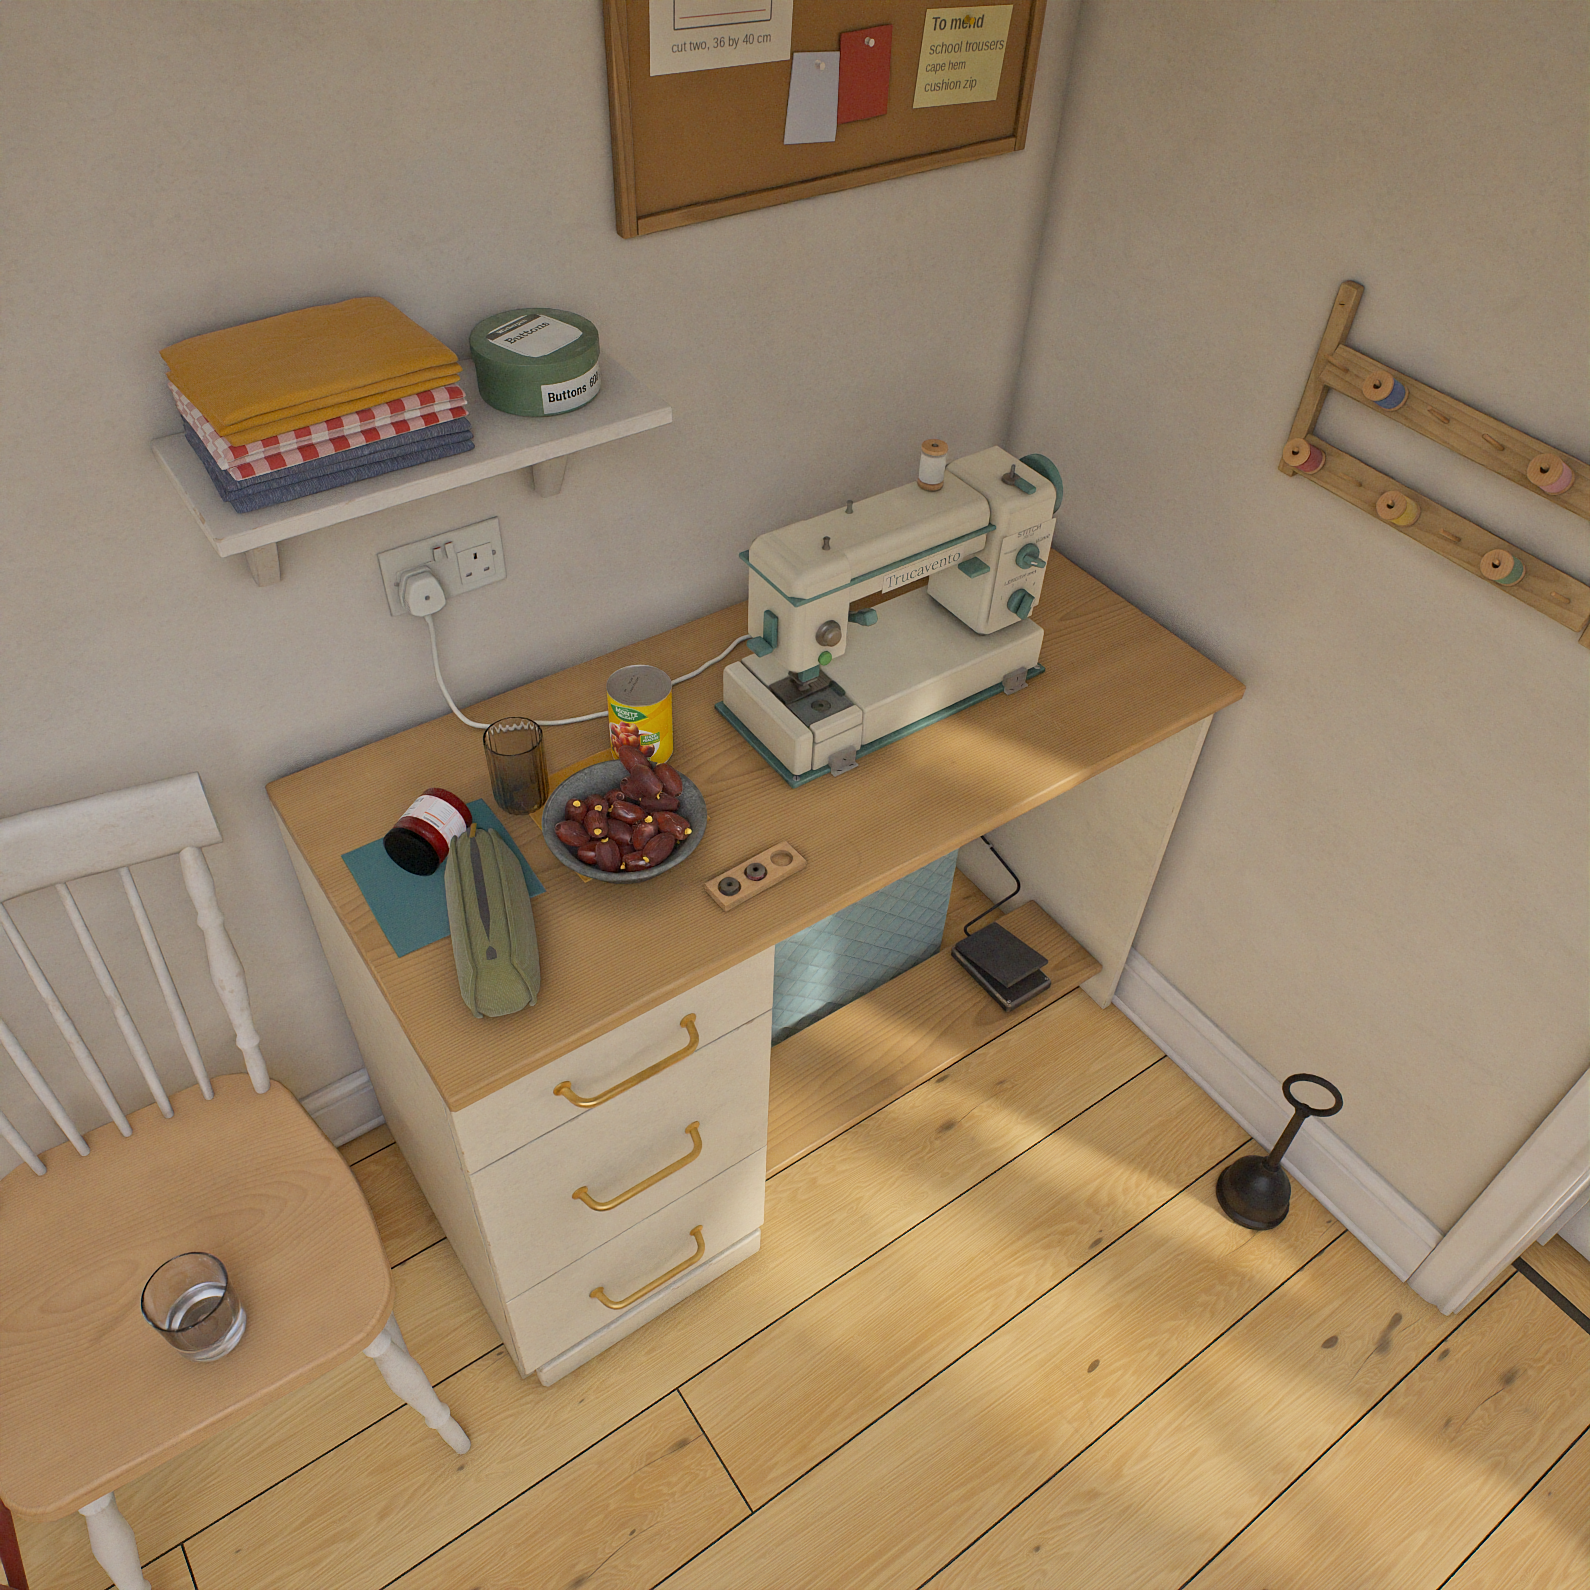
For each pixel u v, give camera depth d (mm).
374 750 1548
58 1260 1410
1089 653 1739
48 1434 1279
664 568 1705
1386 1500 1708
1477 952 1607
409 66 1154
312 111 1130
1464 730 1500
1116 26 1517
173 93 1061
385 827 1460
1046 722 1635
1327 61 1326
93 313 1125
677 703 1631
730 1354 1807
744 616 1765
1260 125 1415
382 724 1586
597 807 1413
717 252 1459
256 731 1485
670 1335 1823
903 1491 1692
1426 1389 1813
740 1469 1702
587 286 1389
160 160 1085
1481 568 1324
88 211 1077
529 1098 1313
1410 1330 1872
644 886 1414
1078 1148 2060
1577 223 1193
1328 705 1649
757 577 1437
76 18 995
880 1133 2064
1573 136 1168
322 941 1682
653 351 1489
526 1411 1742
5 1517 1470
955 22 1446
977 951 2155
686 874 1428
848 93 1416
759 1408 1758
